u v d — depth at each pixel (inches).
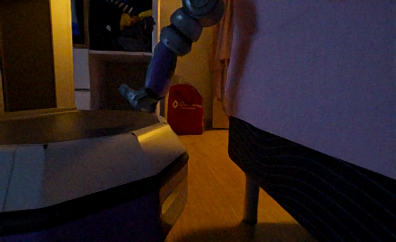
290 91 12.03
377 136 7.44
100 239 11.83
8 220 9.65
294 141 11.96
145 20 49.60
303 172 11.49
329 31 9.30
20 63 19.74
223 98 65.98
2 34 18.26
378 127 7.37
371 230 7.88
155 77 15.16
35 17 20.80
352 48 8.22
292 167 12.43
